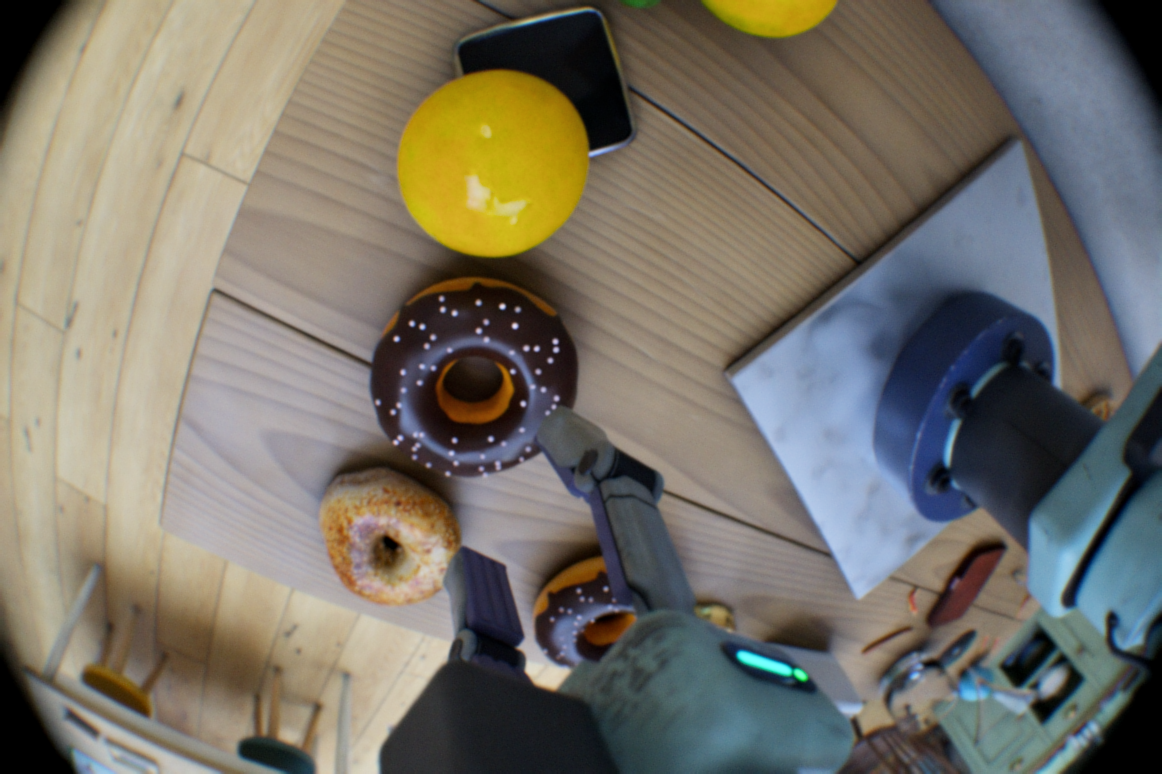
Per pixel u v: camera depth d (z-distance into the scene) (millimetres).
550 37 235
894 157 305
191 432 290
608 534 106
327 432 309
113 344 946
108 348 946
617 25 248
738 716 54
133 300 924
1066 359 427
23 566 1092
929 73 283
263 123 861
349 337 290
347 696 1392
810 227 315
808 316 327
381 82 239
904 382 342
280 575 345
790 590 452
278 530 330
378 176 259
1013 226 329
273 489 317
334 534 309
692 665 61
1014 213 325
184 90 785
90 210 817
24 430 947
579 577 360
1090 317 414
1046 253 347
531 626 405
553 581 371
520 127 185
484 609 138
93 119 740
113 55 696
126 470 1068
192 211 891
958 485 343
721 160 289
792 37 264
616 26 248
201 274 946
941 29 270
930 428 325
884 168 307
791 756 55
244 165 885
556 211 208
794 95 279
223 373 281
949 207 312
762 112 280
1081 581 213
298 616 1344
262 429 300
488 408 297
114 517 1108
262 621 1331
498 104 183
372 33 227
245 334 275
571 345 283
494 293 265
